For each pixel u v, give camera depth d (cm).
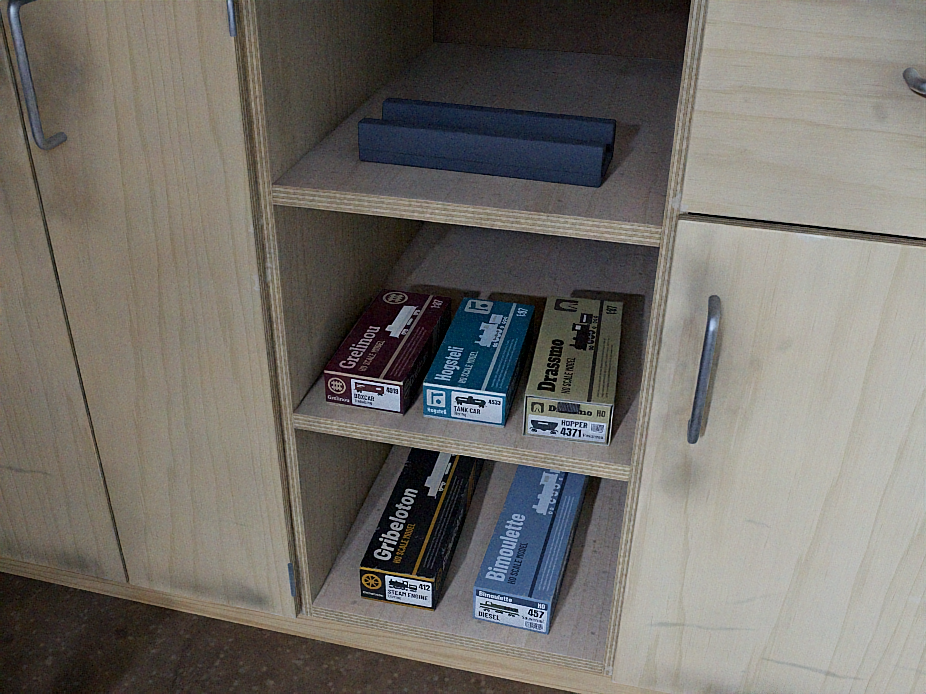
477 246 138.5
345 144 98.2
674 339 84.7
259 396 99.6
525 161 89.2
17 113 89.1
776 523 92.1
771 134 73.6
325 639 126.0
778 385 84.5
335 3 97.8
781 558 94.1
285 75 88.2
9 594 132.3
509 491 127.5
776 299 80.4
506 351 104.8
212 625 128.3
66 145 89.5
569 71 123.8
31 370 105.7
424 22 130.9
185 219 90.6
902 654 96.7
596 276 130.8
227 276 92.8
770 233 77.6
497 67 125.0
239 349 97.0
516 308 113.2
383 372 100.8
